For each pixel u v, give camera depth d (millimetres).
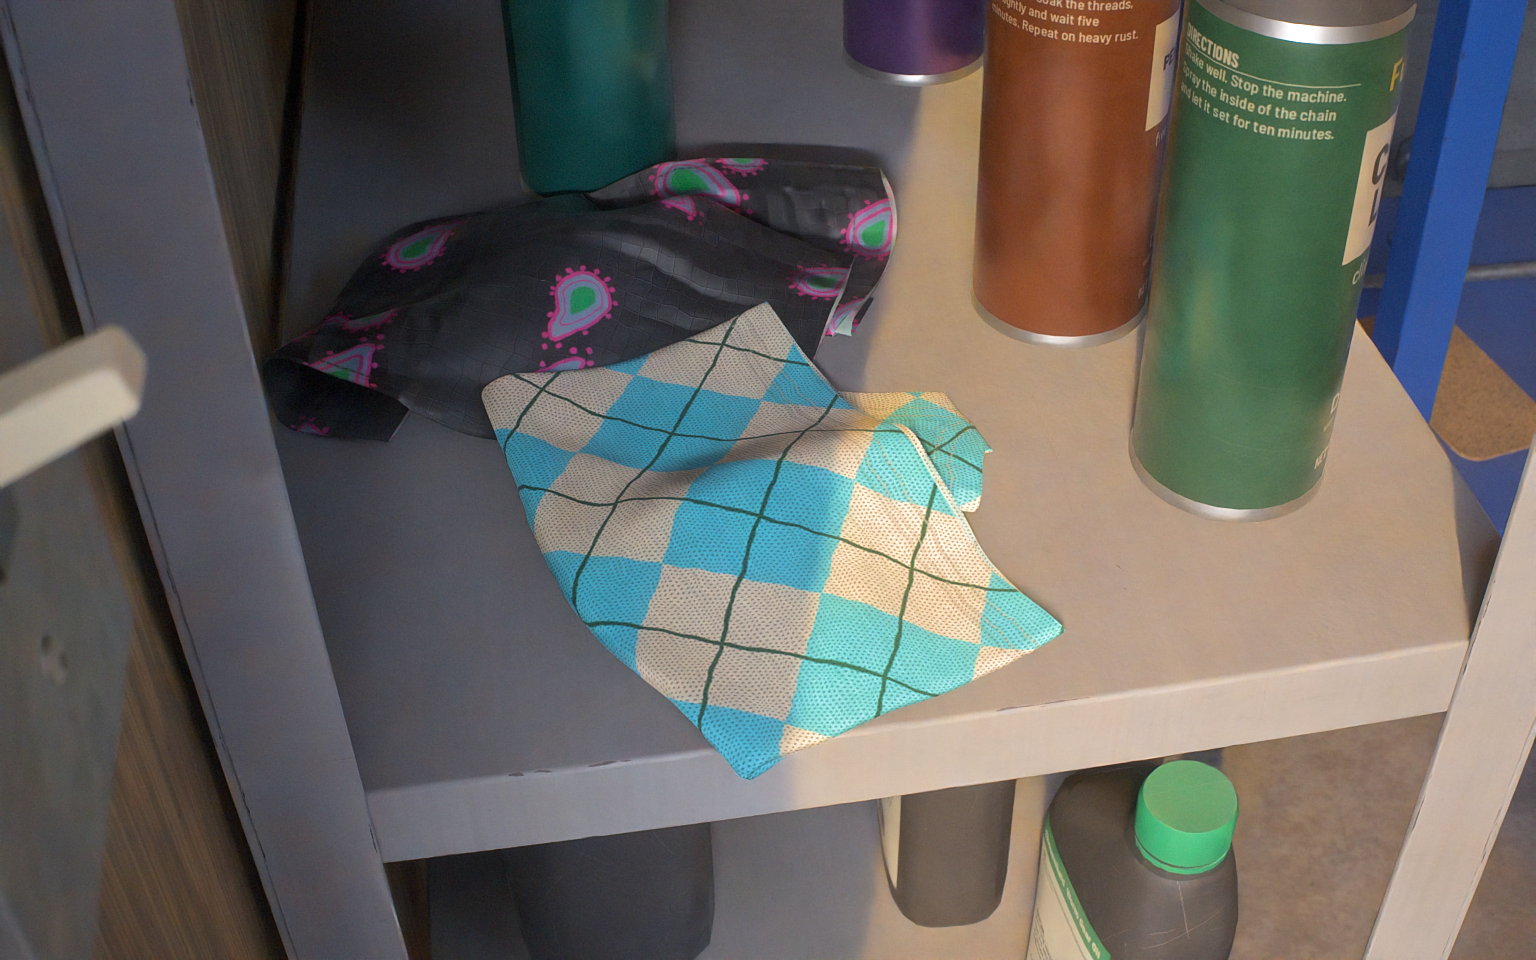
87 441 415
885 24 795
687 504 569
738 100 804
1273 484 579
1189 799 697
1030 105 604
